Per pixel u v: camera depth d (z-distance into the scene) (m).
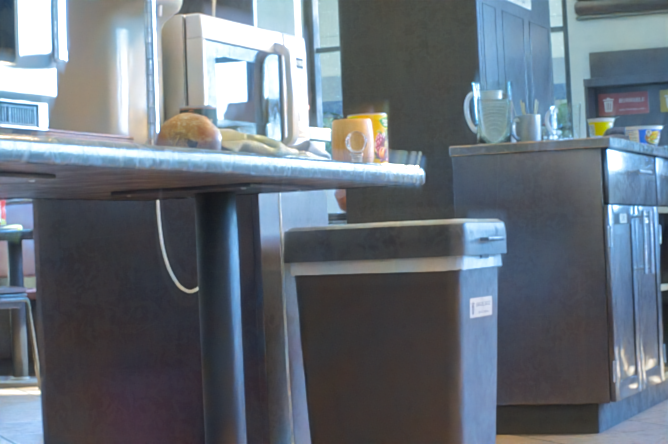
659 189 5.566
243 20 3.637
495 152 5.001
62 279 3.824
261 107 3.219
